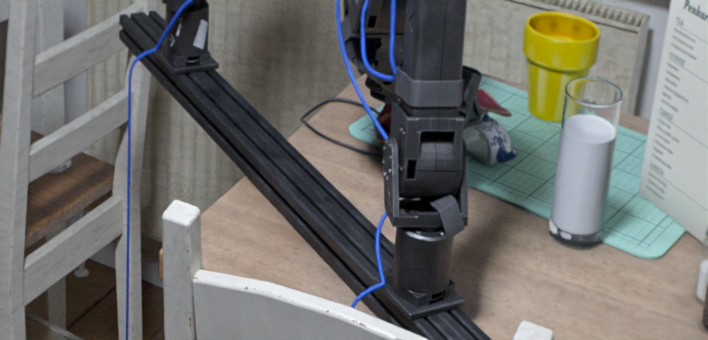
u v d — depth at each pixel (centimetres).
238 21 266.6
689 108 158.7
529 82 184.6
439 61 129.4
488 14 240.8
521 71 241.7
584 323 142.9
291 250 150.6
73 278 309.4
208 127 172.4
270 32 263.2
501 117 184.5
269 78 266.6
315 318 115.8
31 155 205.3
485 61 244.3
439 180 132.4
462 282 147.9
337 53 258.2
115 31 215.6
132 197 236.4
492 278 149.1
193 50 179.8
